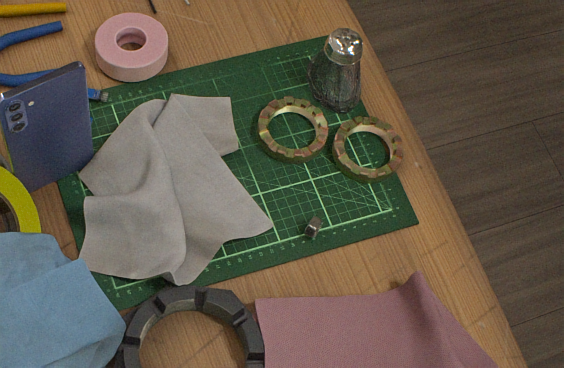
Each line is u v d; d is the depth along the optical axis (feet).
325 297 2.698
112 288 2.719
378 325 2.671
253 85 2.981
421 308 2.606
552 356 5.346
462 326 2.689
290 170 2.868
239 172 2.863
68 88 2.434
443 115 5.952
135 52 2.926
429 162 2.896
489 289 2.738
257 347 2.569
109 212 2.689
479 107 5.982
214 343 2.669
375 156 2.892
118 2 3.109
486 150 5.861
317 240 2.782
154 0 3.114
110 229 2.738
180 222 2.692
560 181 5.788
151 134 2.730
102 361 2.577
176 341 2.670
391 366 2.613
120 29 2.965
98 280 2.728
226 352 2.659
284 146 2.899
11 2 3.108
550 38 6.220
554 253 5.597
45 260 2.673
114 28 2.965
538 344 5.374
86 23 3.075
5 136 2.483
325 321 2.651
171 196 2.685
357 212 2.818
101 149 2.793
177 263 2.626
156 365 2.643
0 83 2.958
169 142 2.804
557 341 5.382
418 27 6.216
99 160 2.791
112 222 2.718
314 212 2.816
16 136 2.508
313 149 2.836
